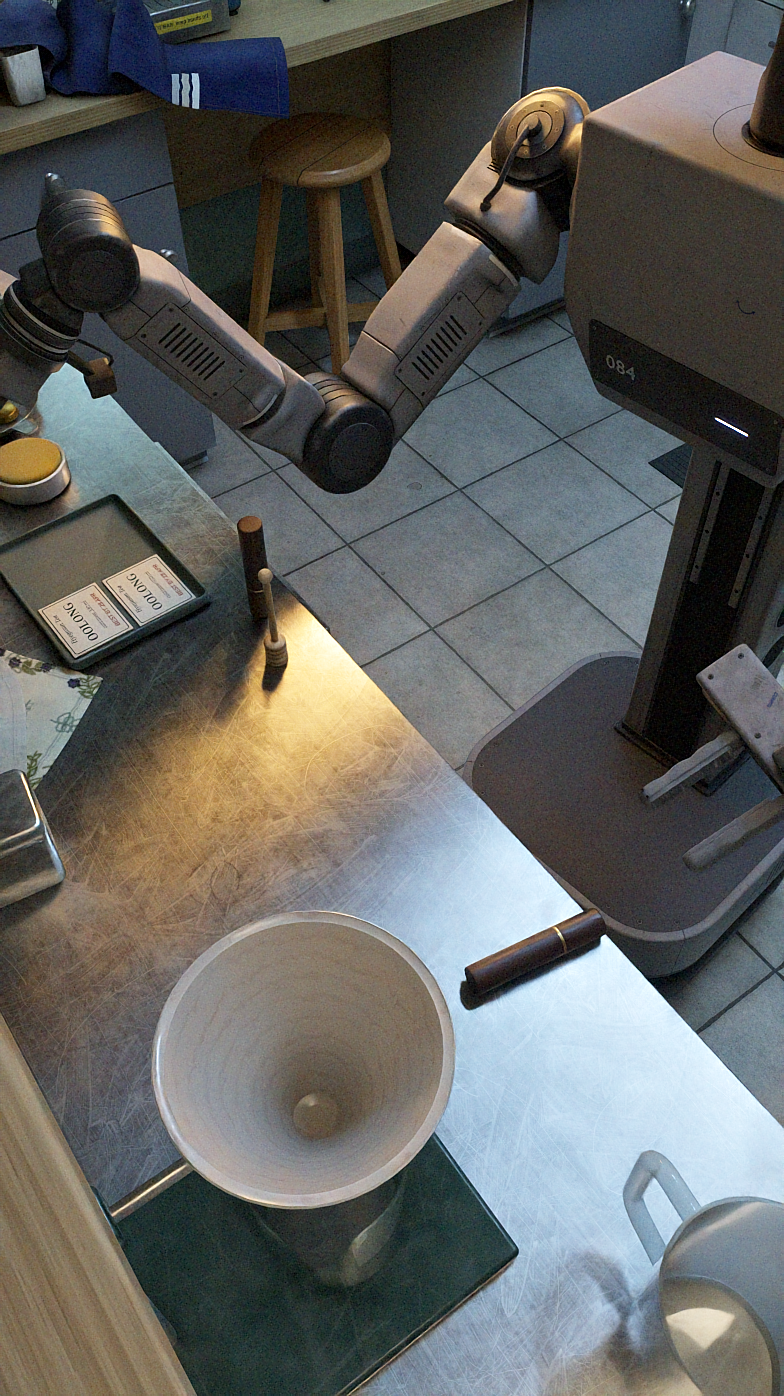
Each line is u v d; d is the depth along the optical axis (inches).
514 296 43.20
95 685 39.11
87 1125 29.62
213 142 99.57
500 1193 28.42
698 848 31.22
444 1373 25.96
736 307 36.46
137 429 48.19
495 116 96.64
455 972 32.23
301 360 110.34
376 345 42.54
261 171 90.30
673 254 37.12
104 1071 30.53
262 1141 20.38
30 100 70.70
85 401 49.49
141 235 80.19
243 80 74.55
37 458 45.01
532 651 85.97
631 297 39.41
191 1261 26.94
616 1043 30.85
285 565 92.23
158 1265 26.89
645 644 62.22
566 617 88.17
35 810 32.19
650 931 59.81
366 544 93.69
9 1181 7.65
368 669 85.03
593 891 61.35
